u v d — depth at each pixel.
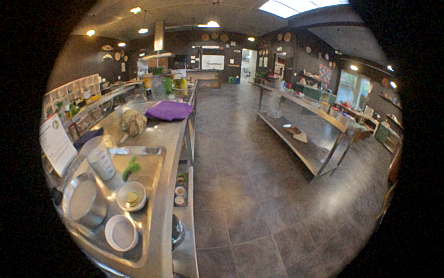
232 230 0.748
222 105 3.347
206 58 6.843
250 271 0.436
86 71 2.345
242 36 6.307
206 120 2.434
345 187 0.932
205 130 2.080
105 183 0.193
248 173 1.292
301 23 2.410
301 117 3.036
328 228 0.583
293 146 1.422
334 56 3.813
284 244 0.591
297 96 1.396
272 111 2.359
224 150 1.634
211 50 6.616
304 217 0.768
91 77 2.672
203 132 2.019
